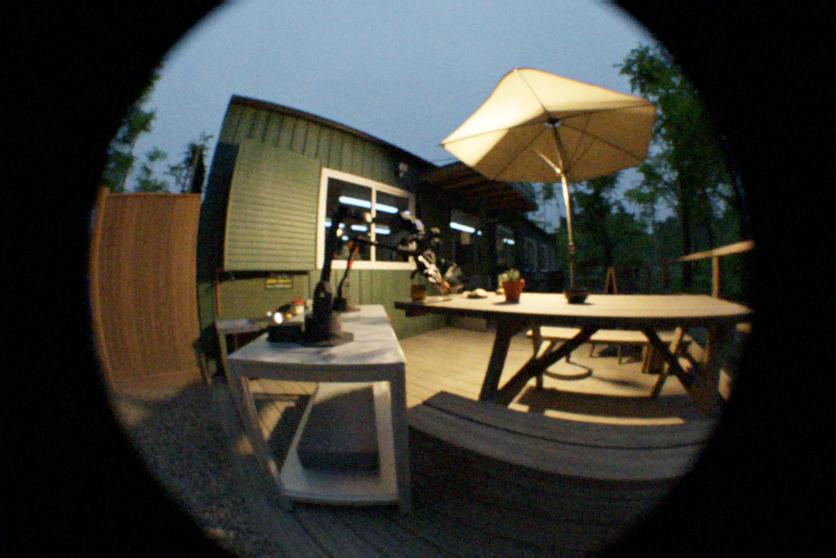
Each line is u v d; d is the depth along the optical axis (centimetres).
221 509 35.3
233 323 171.9
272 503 52.1
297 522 46.4
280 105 189.5
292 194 205.3
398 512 61.0
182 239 124.0
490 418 63.8
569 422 53.4
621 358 172.1
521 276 709.8
